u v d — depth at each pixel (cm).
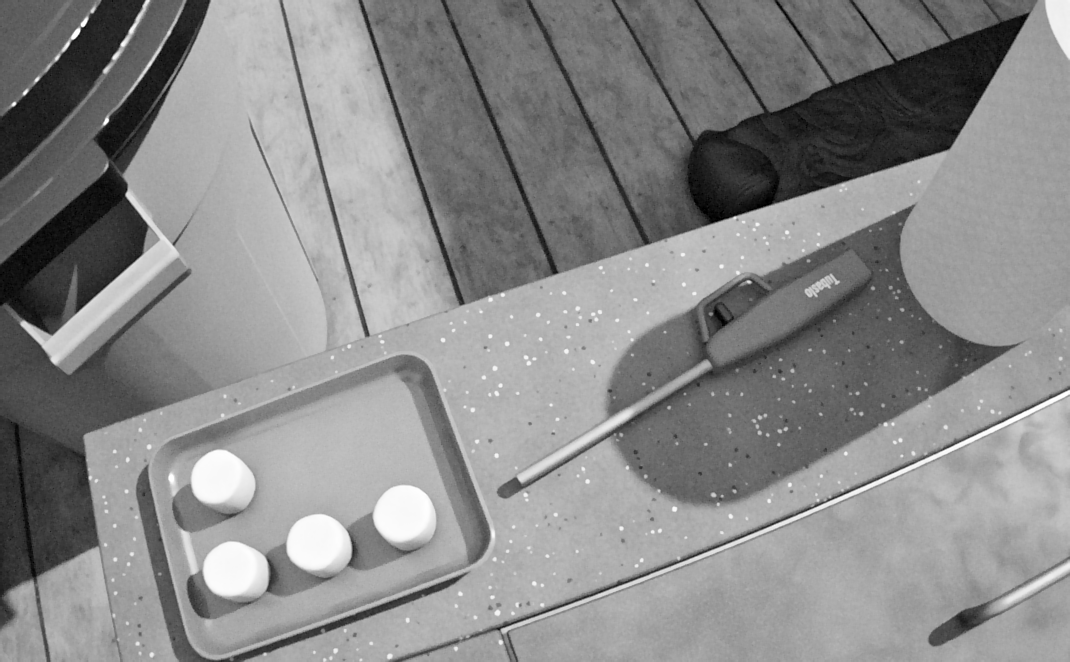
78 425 83.9
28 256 49.9
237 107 79.8
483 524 47.9
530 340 53.5
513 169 133.9
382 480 49.6
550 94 139.6
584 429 51.0
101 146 52.9
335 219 130.6
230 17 149.8
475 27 146.4
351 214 130.6
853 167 132.4
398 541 45.2
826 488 49.2
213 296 81.2
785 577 47.2
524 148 135.1
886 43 144.6
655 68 141.9
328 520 45.5
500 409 51.6
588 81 140.7
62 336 56.6
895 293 54.5
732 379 52.2
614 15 147.2
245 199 83.9
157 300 61.4
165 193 65.6
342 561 46.0
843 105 137.6
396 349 53.4
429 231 129.0
